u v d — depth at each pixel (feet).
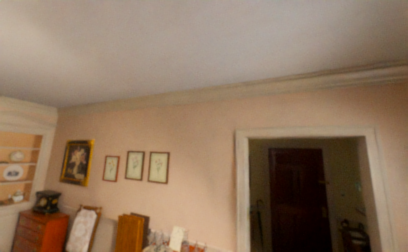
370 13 3.096
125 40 4.112
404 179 4.207
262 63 4.878
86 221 7.703
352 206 9.351
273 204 10.922
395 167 4.312
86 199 8.740
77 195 9.084
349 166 9.724
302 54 4.386
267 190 11.164
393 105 4.550
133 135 8.231
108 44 4.291
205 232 5.954
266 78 5.788
